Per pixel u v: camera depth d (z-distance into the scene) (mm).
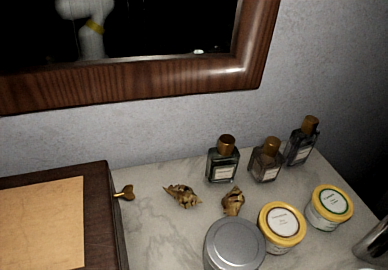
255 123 505
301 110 525
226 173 408
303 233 306
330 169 480
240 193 377
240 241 291
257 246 287
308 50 422
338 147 694
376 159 869
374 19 419
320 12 376
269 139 398
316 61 445
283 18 365
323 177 460
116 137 417
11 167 384
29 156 383
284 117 522
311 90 493
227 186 427
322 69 464
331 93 521
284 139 576
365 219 386
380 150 827
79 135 389
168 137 455
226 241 290
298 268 317
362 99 576
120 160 454
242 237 295
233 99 444
